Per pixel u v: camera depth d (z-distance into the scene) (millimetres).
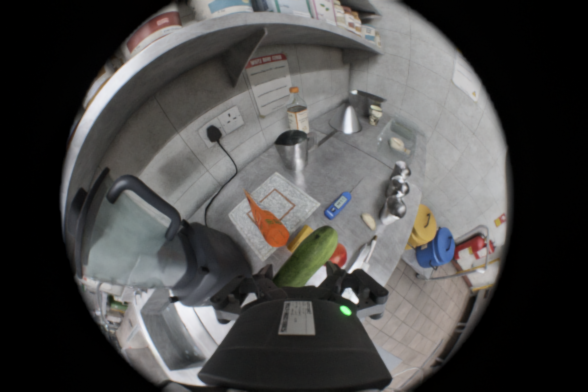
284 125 607
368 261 297
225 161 503
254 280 112
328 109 752
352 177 445
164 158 298
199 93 262
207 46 94
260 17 60
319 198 426
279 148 422
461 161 299
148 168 263
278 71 375
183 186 412
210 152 429
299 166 482
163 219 394
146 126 190
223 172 527
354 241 335
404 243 288
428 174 648
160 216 377
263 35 112
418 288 672
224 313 66
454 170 390
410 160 437
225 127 404
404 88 406
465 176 300
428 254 570
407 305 628
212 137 374
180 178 386
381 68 417
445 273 572
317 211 404
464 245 356
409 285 736
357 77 611
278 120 562
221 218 453
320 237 161
